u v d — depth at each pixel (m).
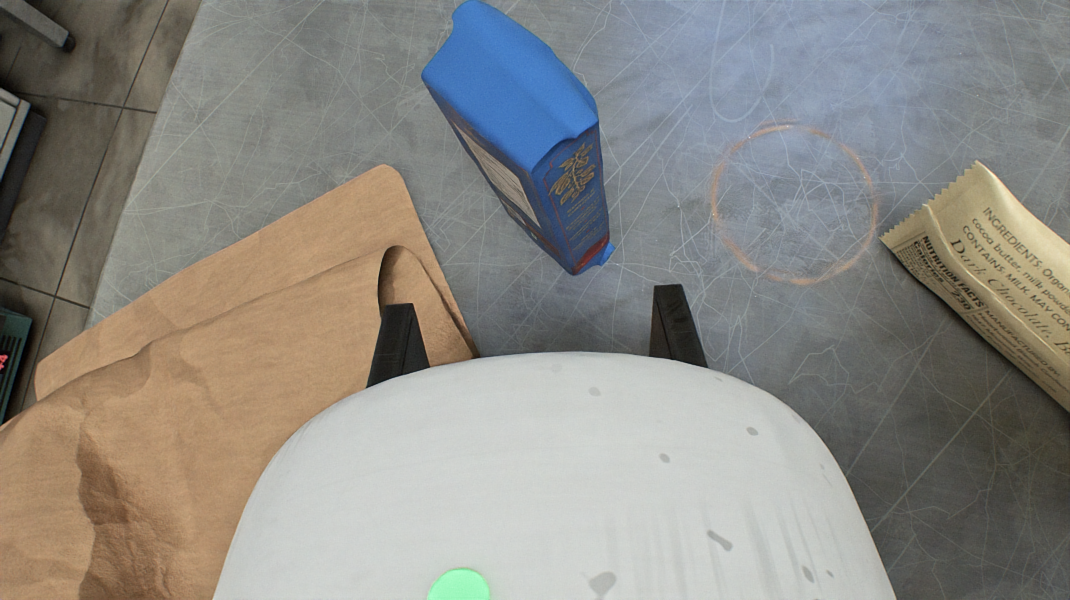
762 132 0.224
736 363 0.211
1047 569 0.179
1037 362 0.170
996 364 0.195
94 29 1.245
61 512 0.199
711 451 0.055
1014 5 0.217
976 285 0.170
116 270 0.261
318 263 0.242
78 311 1.108
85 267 1.124
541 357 0.066
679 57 0.236
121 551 0.203
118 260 0.262
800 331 0.210
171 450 0.233
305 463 0.062
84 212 1.150
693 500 0.051
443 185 0.242
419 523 0.050
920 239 0.184
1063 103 0.207
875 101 0.220
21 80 1.259
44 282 1.136
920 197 0.211
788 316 0.211
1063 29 0.212
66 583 0.183
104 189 1.151
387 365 0.086
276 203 0.253
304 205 0.249
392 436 0.059
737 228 0.220
